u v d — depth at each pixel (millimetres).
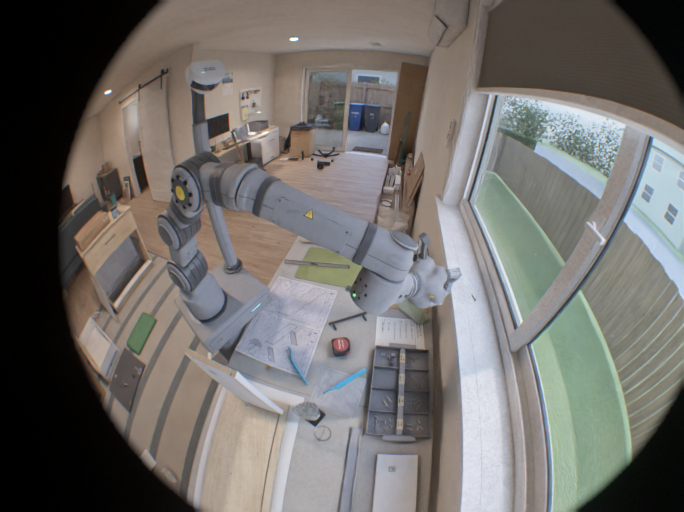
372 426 553
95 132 1426
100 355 558
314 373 678
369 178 3974
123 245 1332
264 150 3915
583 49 193
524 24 368
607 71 159
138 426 416
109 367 555
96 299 922
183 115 1887
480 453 318
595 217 291
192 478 199
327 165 4308
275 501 269
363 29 2143
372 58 3769
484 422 383
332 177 3845
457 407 497
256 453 385
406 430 550
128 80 1102
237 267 780
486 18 624
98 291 859
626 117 150
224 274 747
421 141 3152
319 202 357
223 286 702
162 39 722
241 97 3170
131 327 1009
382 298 385
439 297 490
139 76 1283
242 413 479
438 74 2007
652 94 87
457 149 1049
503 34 517
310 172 3950
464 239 974
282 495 296
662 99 73
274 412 518
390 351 788
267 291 748
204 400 905
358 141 6189
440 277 490
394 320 907
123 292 1146
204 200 334
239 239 2256
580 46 197
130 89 1358
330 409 583
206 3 574
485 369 502
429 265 509
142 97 1512
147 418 532
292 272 1040
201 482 206
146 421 506
